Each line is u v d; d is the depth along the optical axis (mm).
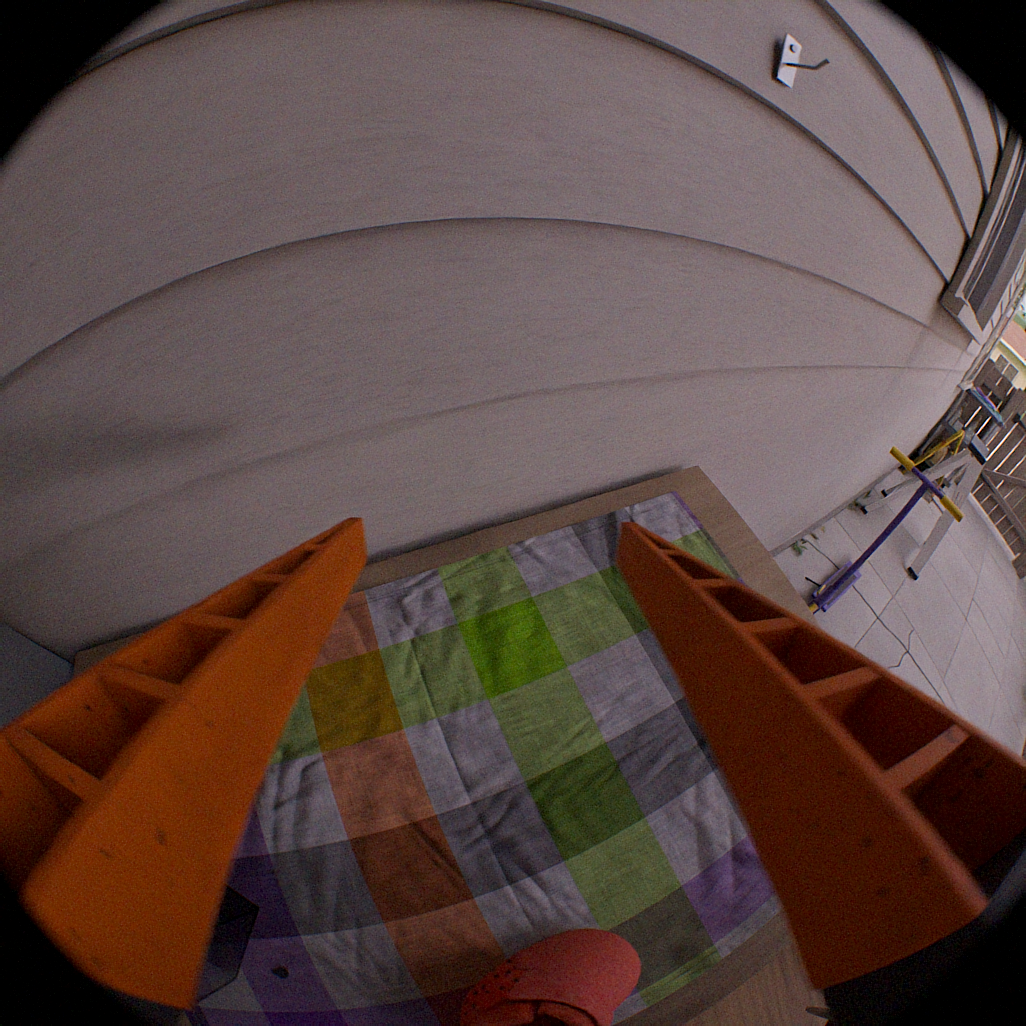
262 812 179
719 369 310
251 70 55
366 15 54
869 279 280
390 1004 106
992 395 1660
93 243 67
